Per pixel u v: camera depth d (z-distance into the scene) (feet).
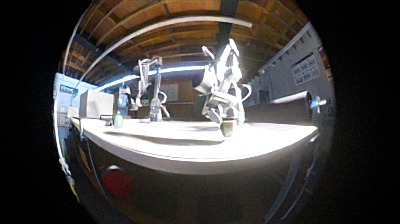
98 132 0.717
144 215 0.985
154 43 5.909
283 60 4.832
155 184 2.396
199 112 9.297
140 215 0.932
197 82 0.952
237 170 0.468
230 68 0.765
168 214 1.093
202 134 1.250
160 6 2.709
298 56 2.670
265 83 8.761
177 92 9.983
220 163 0.482
